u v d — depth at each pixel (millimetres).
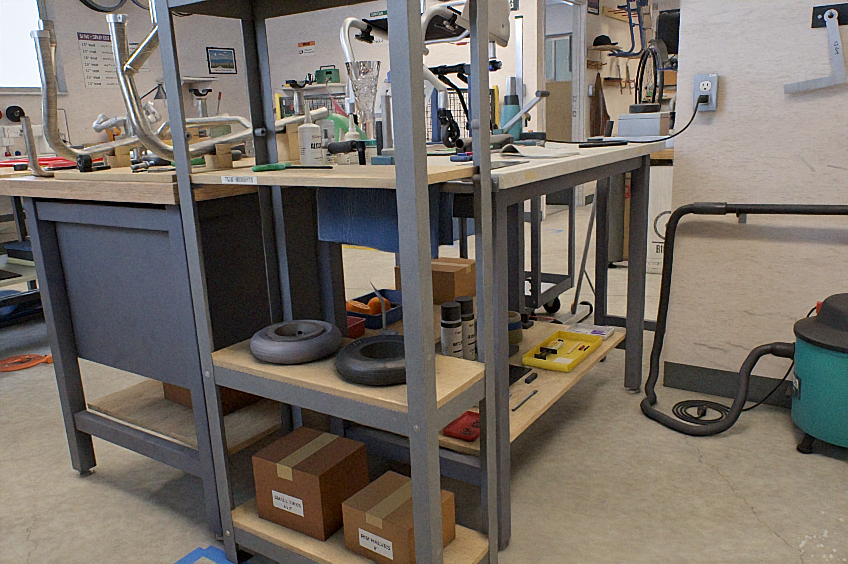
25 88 6088
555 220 6417
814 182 2102
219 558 1628
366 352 1394
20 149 5974
